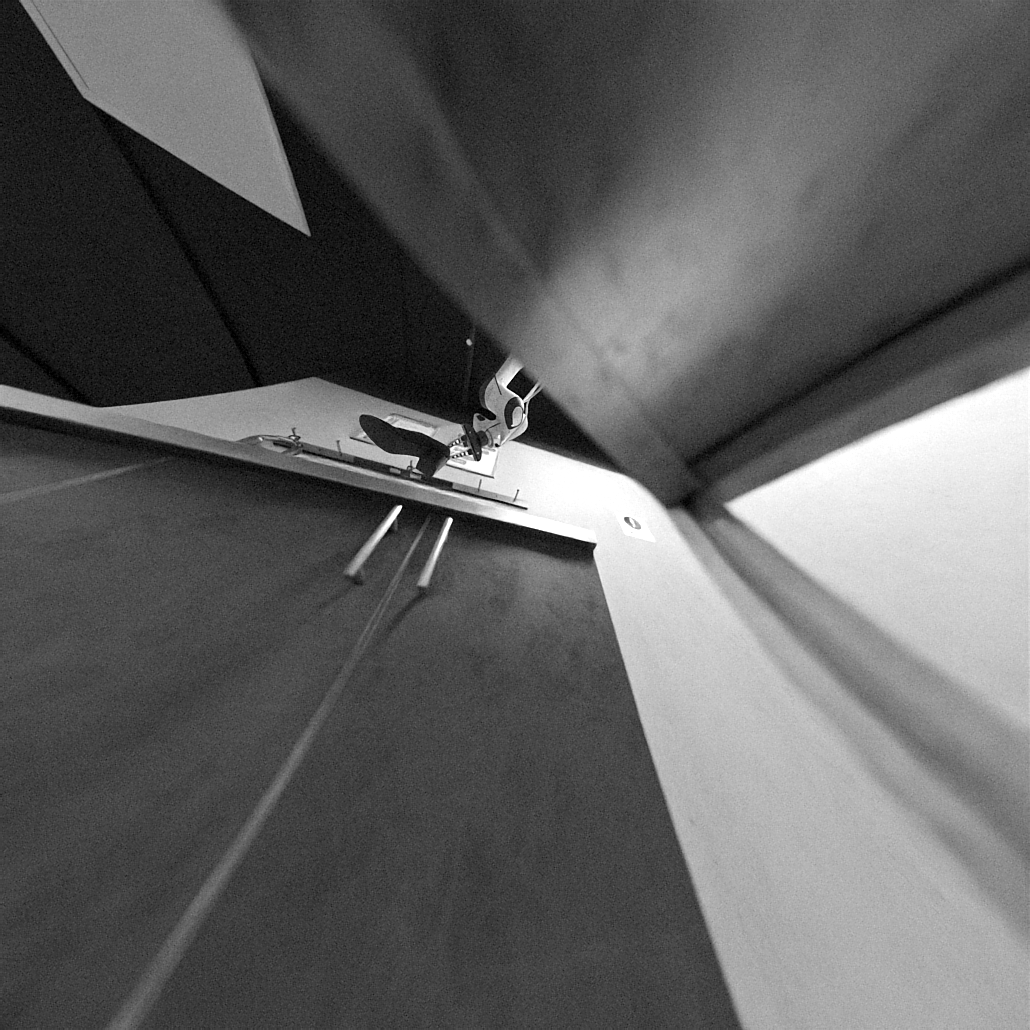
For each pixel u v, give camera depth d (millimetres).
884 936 598
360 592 301
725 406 201
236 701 217
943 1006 576
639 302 160
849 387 177
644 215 139
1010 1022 602
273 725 212
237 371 2015
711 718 752
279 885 176
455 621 309
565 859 210
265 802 191
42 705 207
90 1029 155
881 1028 528
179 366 2062
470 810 209
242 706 216
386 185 112
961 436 992
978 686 878
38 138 1533
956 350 156
